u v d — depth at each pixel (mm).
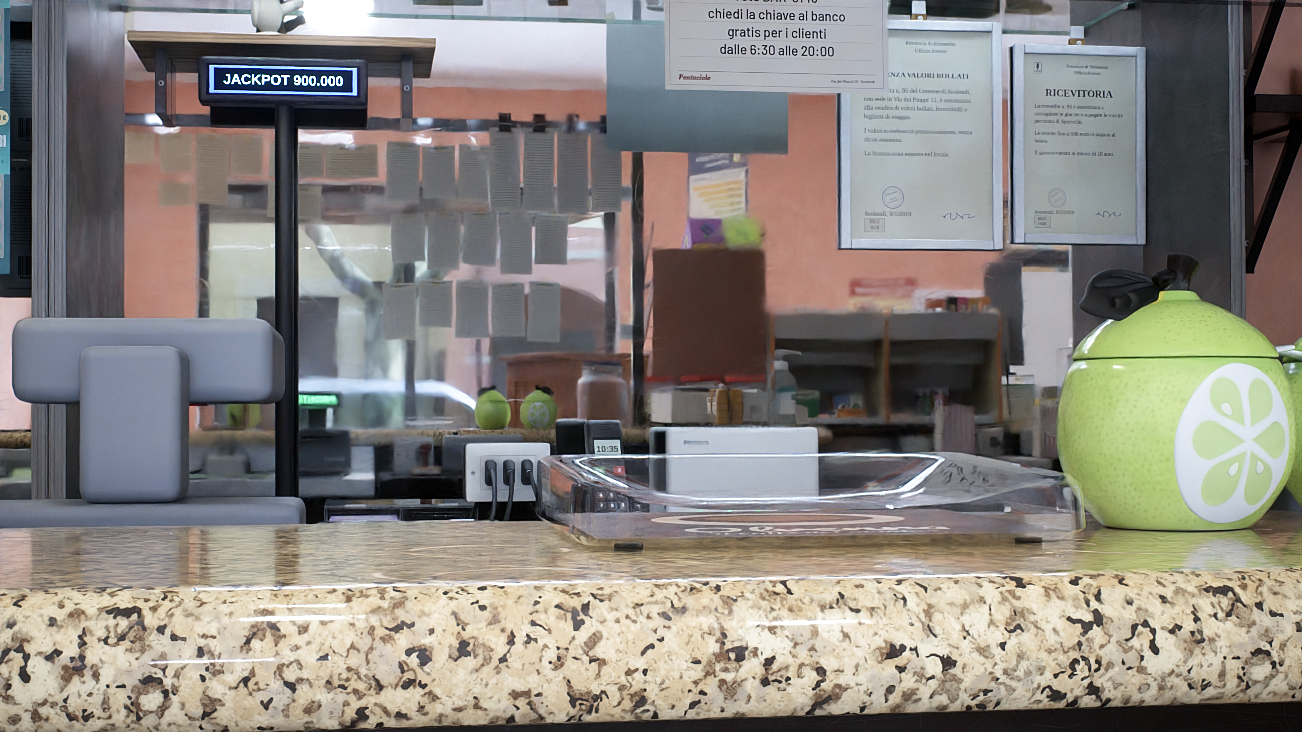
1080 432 720
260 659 488
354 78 2515
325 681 490
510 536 699
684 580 524
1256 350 707
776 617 512
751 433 2609
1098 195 2782
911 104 2741
